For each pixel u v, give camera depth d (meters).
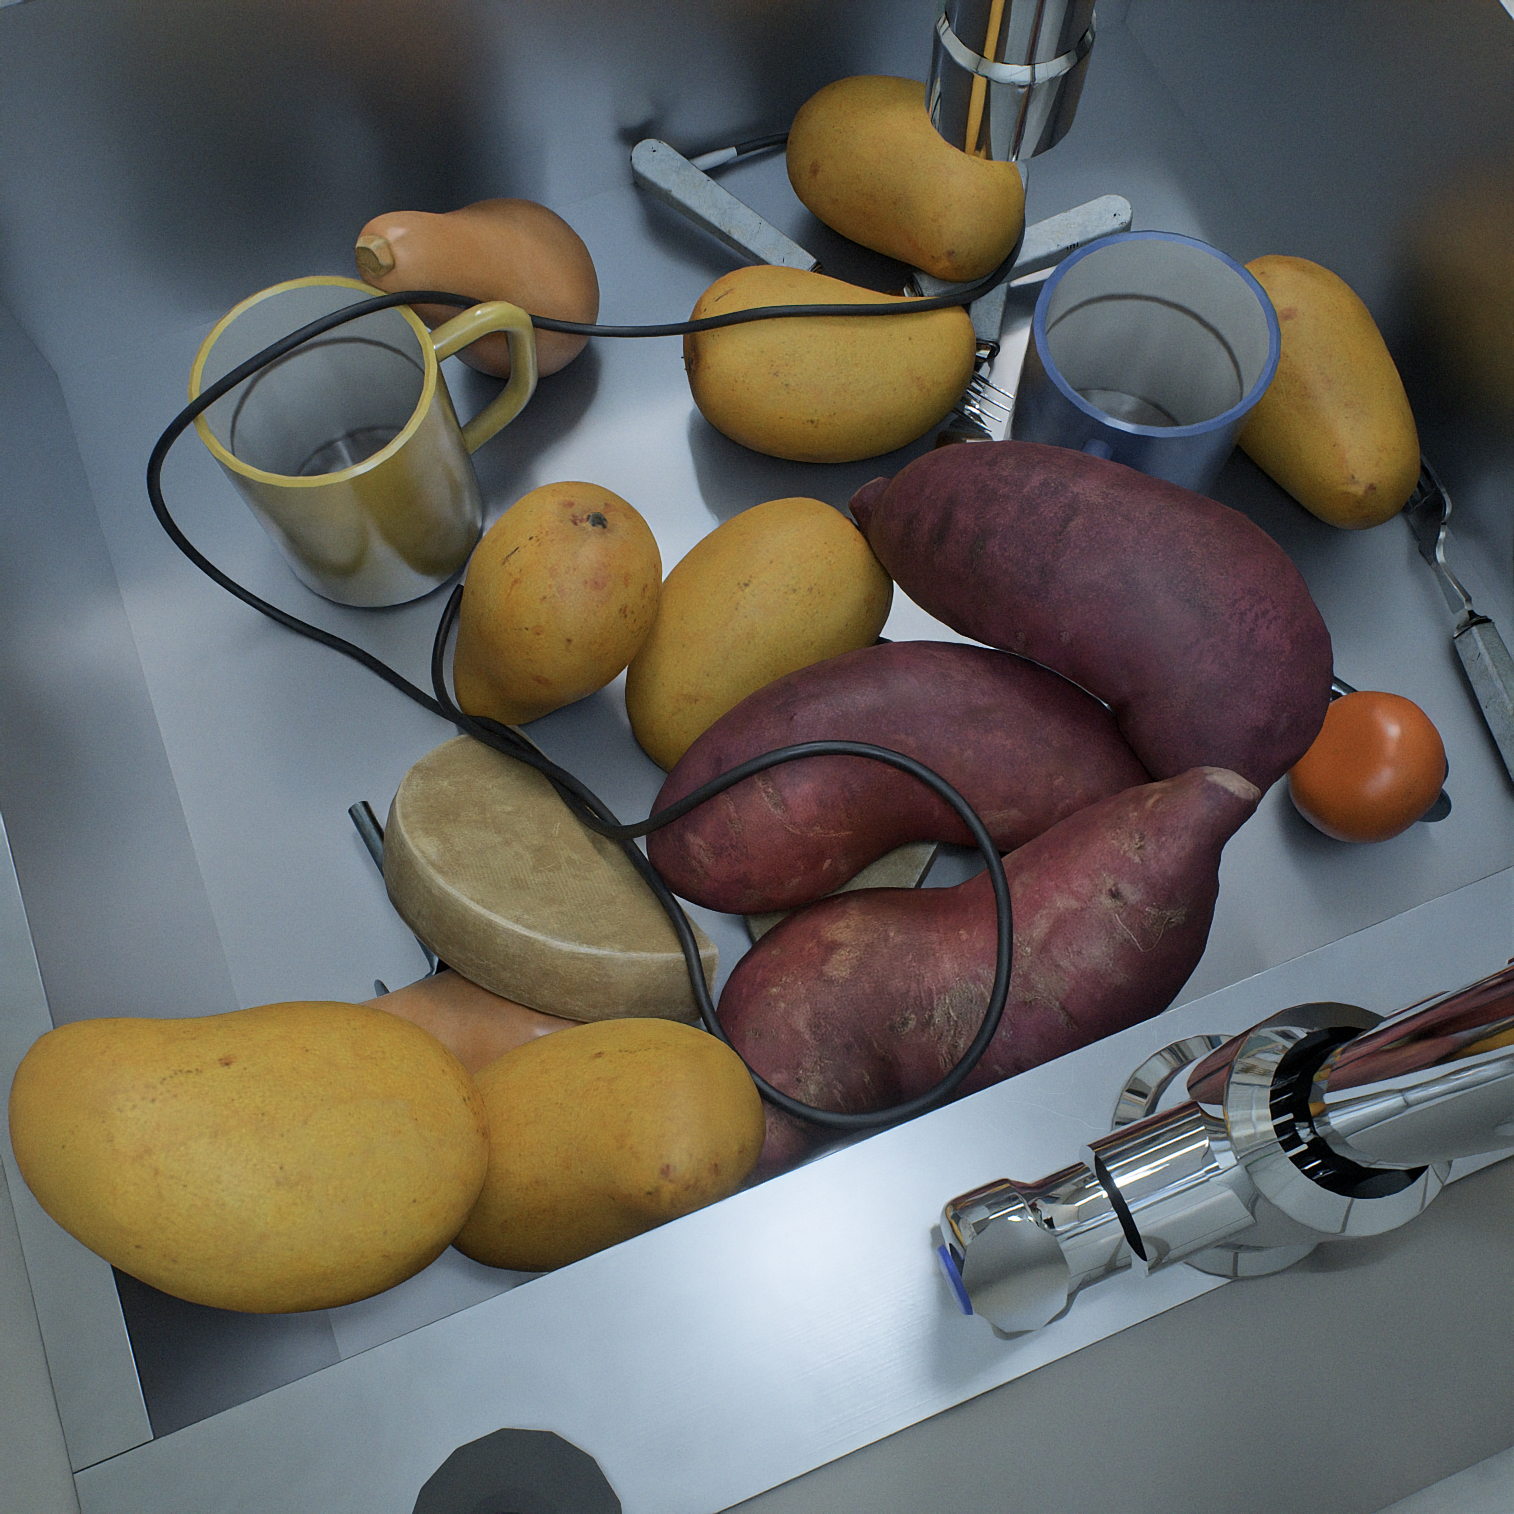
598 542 0.465
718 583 0.496
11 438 0.506
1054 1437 0.323
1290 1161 0.261
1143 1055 0.349
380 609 0.569
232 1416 0.324
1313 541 0.576
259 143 0.544
